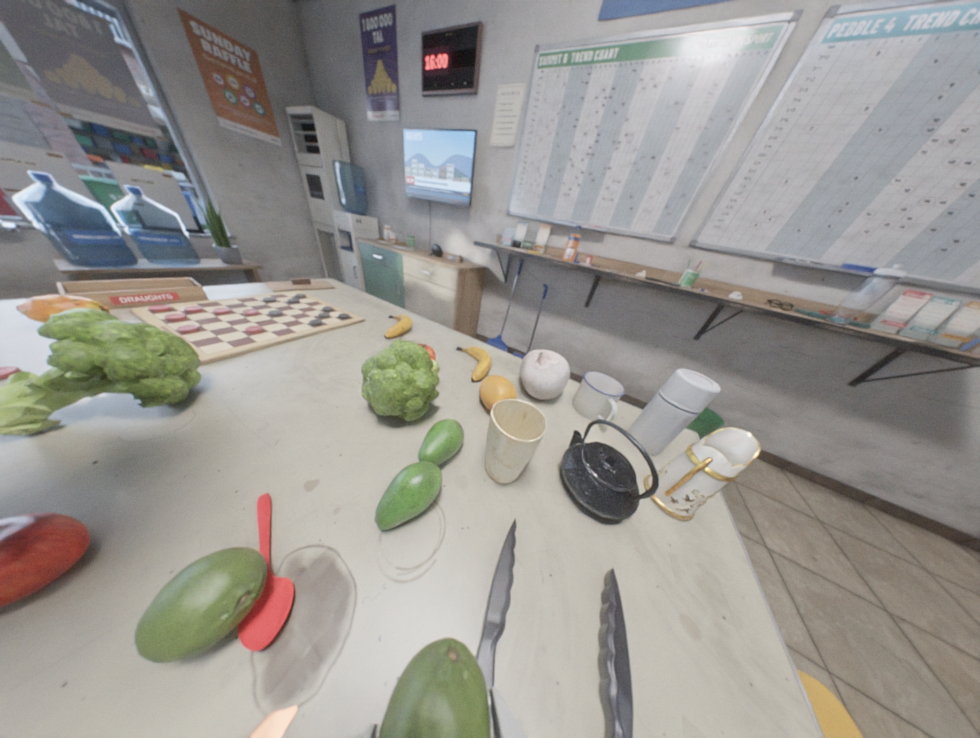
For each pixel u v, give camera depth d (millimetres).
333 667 174
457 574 233
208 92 1698
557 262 1371
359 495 279
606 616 213
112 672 157
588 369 1916
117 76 1475
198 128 1723
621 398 1866
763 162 1049
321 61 1983
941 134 832
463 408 445
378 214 2380
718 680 202
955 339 961
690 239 1286
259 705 156
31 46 1261
